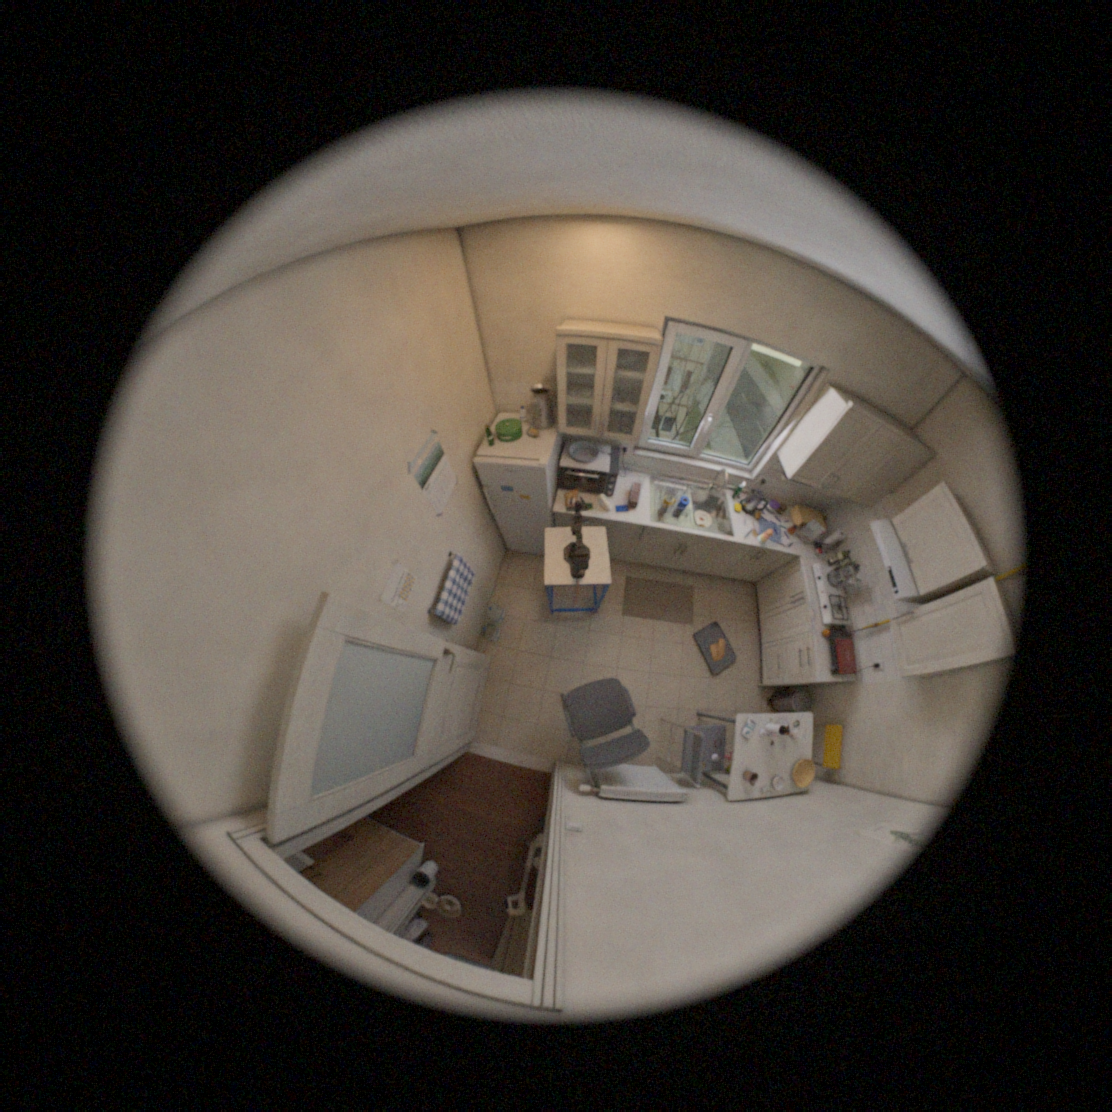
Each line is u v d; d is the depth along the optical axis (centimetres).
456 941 99.4
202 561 33.8
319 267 37.3
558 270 99.8
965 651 44.6
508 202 41.8
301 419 55.1
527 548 280.6
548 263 96.7
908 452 89.7
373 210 21.9
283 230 12.6
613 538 240.2
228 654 40.2
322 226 18.7
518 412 198.5
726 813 104.6
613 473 192.0
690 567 260.8
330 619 64.6
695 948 23.2
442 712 145.0
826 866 37.7
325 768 56.2
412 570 132.0
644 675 231.9
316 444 63.2
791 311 82.3
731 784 124.1
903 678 90.7
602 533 198.2
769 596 228.4
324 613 62.3
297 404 52.1
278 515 55.1
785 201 13.3
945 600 62.2
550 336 137.9
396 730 99.5
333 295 46.8
